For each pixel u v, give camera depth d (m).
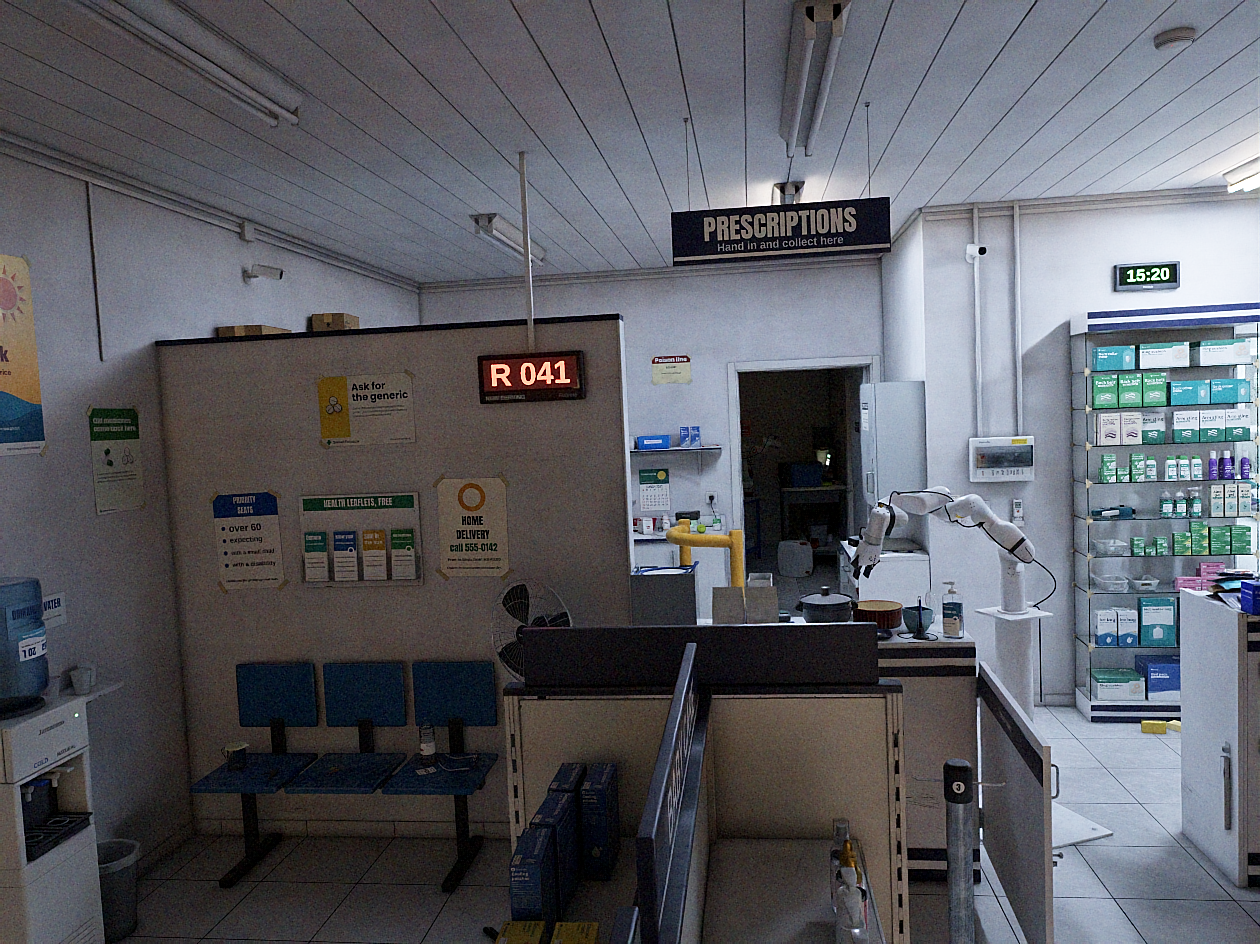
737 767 1.739
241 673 4.082
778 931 1.426
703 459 7.249
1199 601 3.618
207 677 4.196
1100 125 3.834
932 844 3.532
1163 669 5.073
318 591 4.101
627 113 3.397
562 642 1.773
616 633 1.759
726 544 5.649
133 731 3.864
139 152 3.600
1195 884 3.438
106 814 3.688
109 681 3.565
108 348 3.800
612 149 3.858
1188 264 5.189
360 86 3.000
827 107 3.434
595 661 1.768
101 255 3.779
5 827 2.775
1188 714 3.747
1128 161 4.470
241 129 3.381
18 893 2.785
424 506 4.013
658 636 1.749
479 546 3.991
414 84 3.004
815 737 1.717
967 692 3.476
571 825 1.555
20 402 3.327
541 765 1.786
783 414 11.882
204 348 4.086
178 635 4.189
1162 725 4.927
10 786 2.763
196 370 4.098
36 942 2.821
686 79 3.072
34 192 3.433
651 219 5.326
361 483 4.041
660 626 1.754
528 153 3.860
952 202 5.237
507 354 3.847
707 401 7.214
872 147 4.011
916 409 5.460
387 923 3.424
